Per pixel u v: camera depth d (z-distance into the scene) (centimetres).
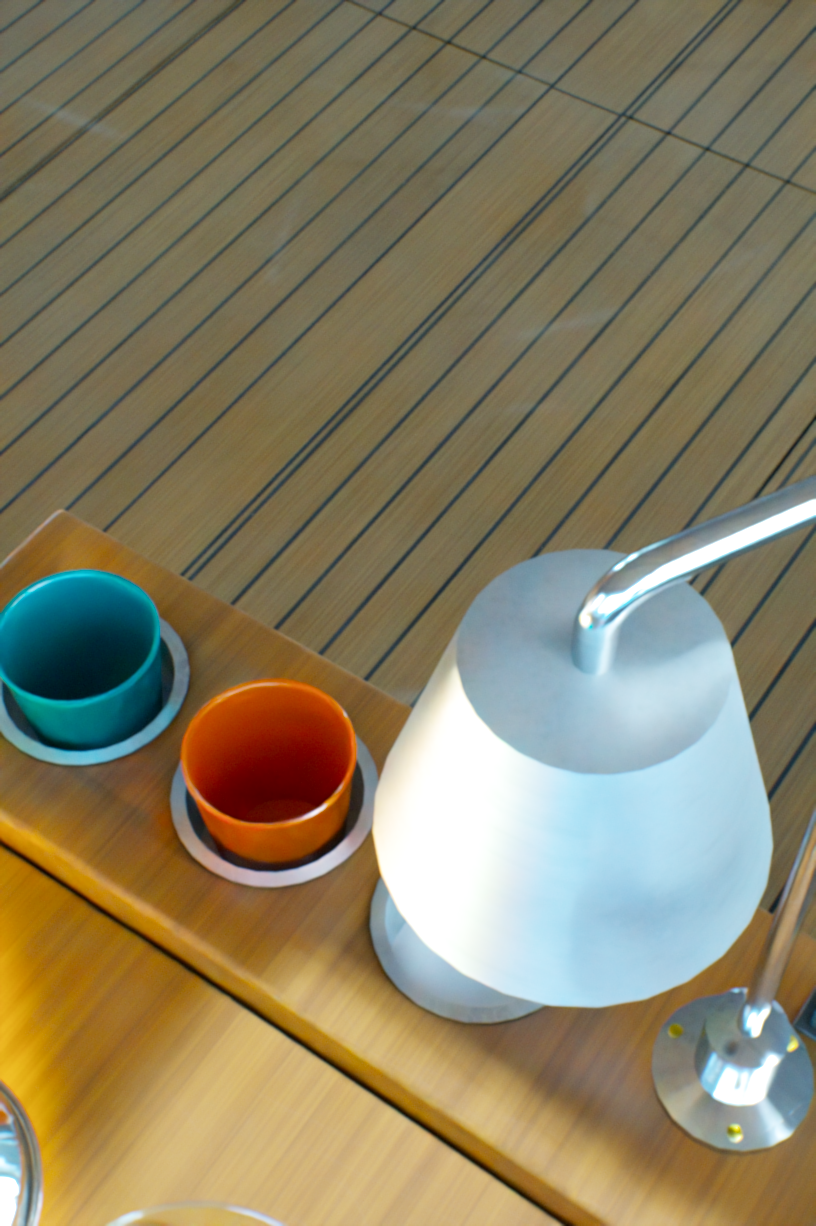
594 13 236.9
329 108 225.7
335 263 208.7
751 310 203.4
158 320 203.2
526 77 229.1
